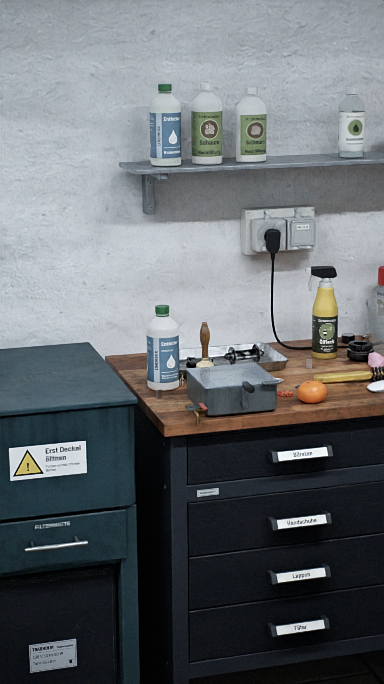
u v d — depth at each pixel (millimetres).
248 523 3136
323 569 3188
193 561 3119
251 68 3486
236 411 3040
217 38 3411
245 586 3174
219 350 3541
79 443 2918
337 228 3716
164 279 3598
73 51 3339
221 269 3645
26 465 2895
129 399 2922
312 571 3180
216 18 3378
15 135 3393
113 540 2999
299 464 3137
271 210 3605
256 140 3405
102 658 3099
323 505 3182
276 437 3104
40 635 3040
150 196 3480
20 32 3269
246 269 3665
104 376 3097
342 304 3776
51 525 2947
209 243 3619
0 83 3320
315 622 3217
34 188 3442
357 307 3787
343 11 3467
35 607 3020
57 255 3506
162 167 3339
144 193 3496
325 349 3502
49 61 3334
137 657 3096
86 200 3492
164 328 3202
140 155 3498
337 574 3239
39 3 3237
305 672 3585
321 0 3429
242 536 3140
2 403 2896
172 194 3556
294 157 3527
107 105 3425
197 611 3154
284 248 3586
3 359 3251
